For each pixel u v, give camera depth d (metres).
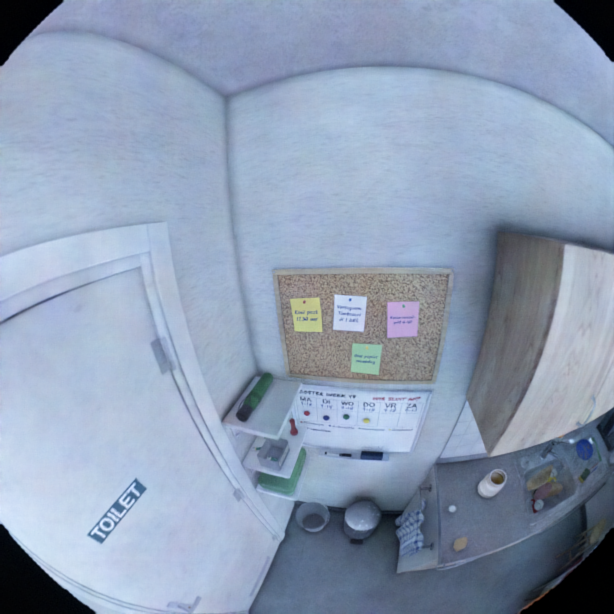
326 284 0.745
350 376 0.835
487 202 0.535
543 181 0.433
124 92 0.251
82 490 0.164
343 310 0.758
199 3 0.138
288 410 0.726
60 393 0.207
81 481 0.174
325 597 0.517
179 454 0.468
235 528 0.614
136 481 0.307
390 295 0.702
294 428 0.903
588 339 0.273
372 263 0.696
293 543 1.022
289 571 0.766
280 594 0.545
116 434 0.305
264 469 0.733
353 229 0.678
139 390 0.392
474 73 0.364
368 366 0.799
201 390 0.583
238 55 0.386
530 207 0.485
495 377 0.541
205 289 0.639
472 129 0.469
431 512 0.694
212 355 0.664
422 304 0.683
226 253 0.740
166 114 0.395
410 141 0.544
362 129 0.568
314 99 0.564
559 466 0.475
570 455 0.449
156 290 0.456
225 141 0.666
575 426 0.328
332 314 0.773
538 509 0.338
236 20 0.236
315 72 0.524
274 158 0.662
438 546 0.444
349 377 0.838
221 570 0.413
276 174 0.678
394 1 0.163
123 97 0.255
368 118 0.551
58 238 0.219
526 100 0.334
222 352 0.716
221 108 0.604
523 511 0.366
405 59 0.405
